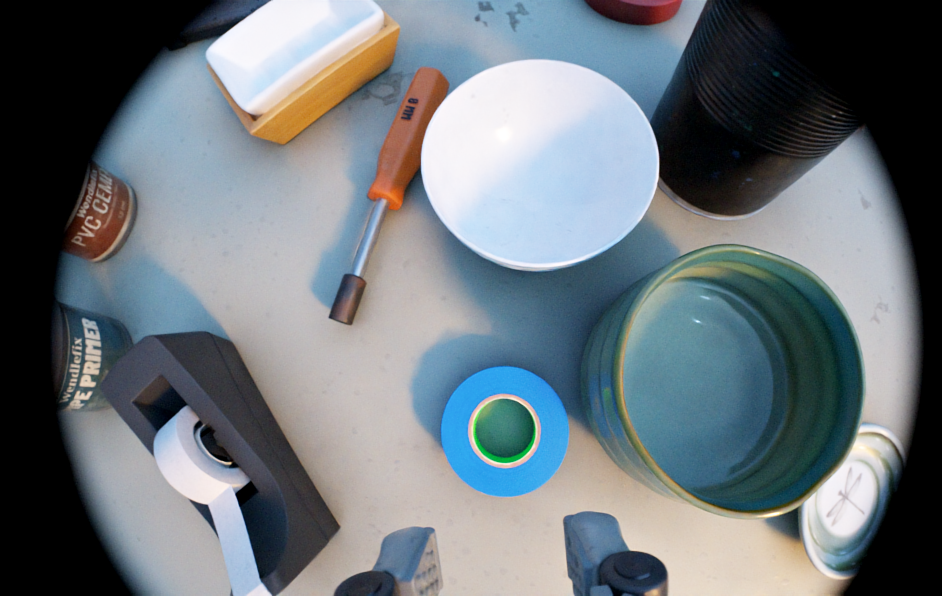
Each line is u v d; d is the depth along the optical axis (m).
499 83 0.203
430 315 0.240
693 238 0.236
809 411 0.179
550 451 0.205
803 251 0.231
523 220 0.234
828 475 0.141
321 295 0.246
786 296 0.176
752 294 0.197
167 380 0.187
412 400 0.232
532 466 0.204
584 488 0.219
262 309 0.248
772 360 0.203
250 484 0.216
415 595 0.076
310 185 0.259
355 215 0.253
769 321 0.203
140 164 0.276
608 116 0.204
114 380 0.180
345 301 0.223
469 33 0.271
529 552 0.215
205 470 0.176
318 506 0.214
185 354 0.194
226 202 0.262
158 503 0.232
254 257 0.254
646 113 0.252
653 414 0.210
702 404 0.210
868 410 0.213
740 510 0.141
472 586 0.214
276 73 0.247
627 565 0.070
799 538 0.205
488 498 0.221
